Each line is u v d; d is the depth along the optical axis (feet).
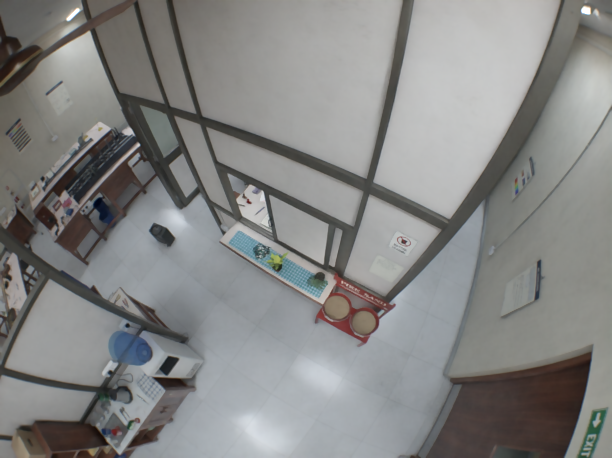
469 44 1.681
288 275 7.450
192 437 6.532
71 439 2.860
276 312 9.655
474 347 6.945
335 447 6.583
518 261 6.761
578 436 1.025
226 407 7.426
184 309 9.583
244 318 9.489
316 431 6.990
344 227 5.226
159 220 12.121
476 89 1.988
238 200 9.029
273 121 4.123
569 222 4.375
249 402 7.603
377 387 7.889
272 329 9.265
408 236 4.399
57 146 12.169
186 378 7.946
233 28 2.932
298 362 8.543
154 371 5.530
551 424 2.103
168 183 10.957
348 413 7.367
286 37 2.725
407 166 3.326
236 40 3.098
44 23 4.181
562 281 3.940
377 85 2.666
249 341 8.972
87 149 11.781
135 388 5.448
